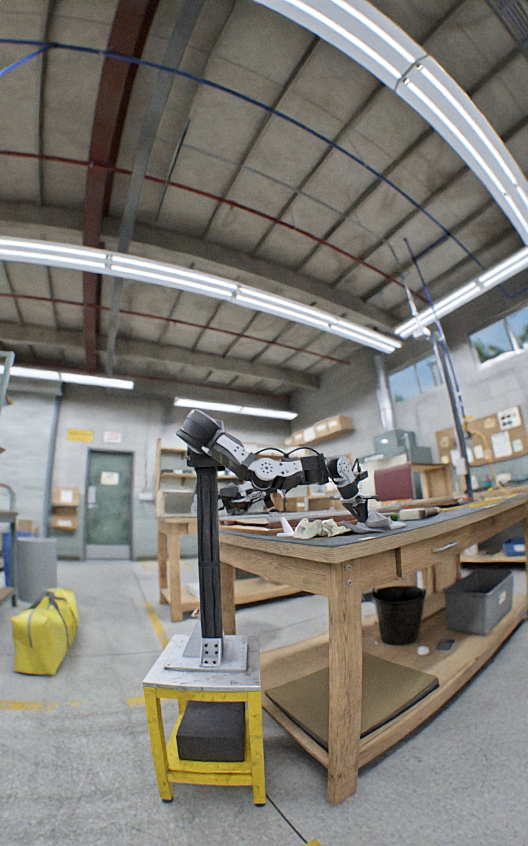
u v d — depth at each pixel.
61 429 4.996
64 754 0.589
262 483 0.761
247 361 5.830
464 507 1.325
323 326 3.386
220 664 0.714
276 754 0.719
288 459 0.783
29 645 1.107
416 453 3.736
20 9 0.570
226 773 0.535
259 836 0.371
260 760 0.536
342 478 0.801
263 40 1.144
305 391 6.995
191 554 5.495
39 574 2.261
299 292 3.509
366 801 0.454
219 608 0.806
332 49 1.181
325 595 0.701
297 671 1.122
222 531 1.283
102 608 2.319
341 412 5.824
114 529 5.112
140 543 5.124
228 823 0.417
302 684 0.958
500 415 3.047
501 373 3.076
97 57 1.096
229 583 1.379
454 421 2.076
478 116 1.006
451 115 1.069
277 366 6.147
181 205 2.558
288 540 0.817
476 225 2.588
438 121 1.124
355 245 3.128
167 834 0.359
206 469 0.927
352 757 0.533
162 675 0.650
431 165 2.016
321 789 0.532
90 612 2.170
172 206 2.557
